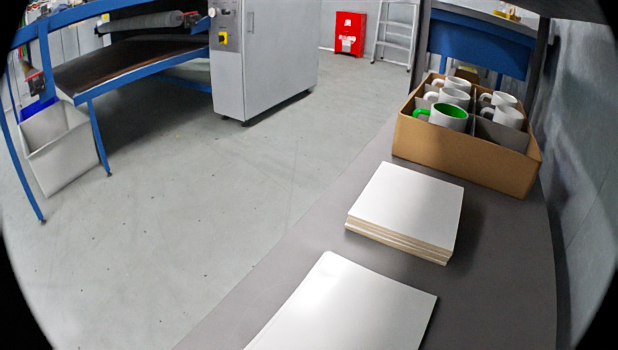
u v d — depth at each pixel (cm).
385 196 42.2
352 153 168.6
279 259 35.4
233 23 154.7
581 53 46.1
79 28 331.3
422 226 36.8
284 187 139.6
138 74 137.1
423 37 87.9
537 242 36.2
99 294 75.6
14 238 80.2
